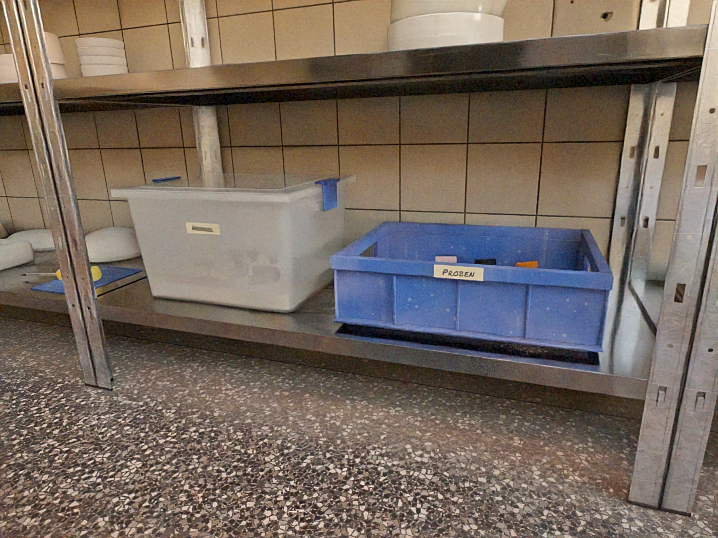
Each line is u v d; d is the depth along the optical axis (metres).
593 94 0.920
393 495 0.675
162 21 1.203
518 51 0.545
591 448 0.760
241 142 1.221
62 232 0.887
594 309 0.646
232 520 0.640
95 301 0.932
